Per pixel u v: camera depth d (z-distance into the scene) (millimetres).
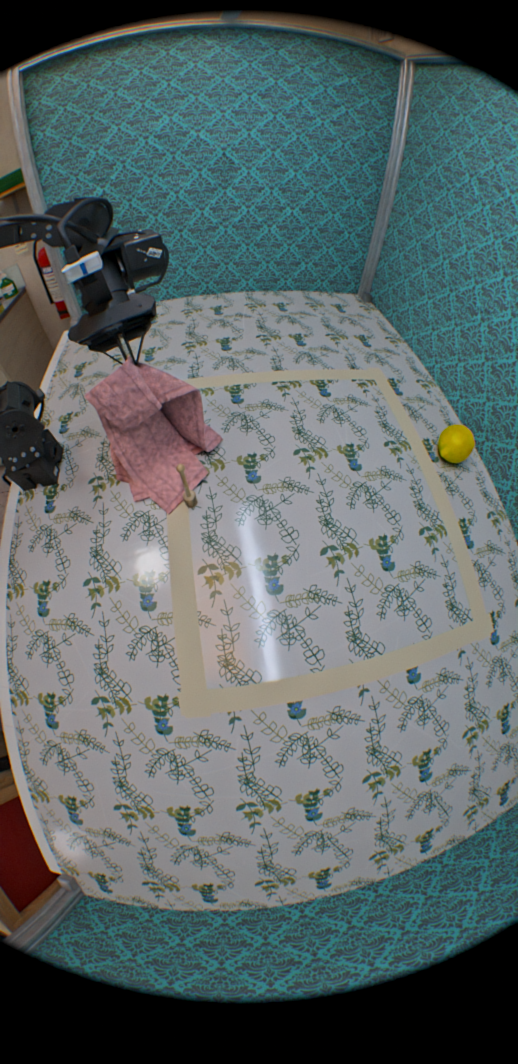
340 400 590
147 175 409
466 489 502
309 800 287
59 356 685
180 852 238
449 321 515
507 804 213
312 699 359
